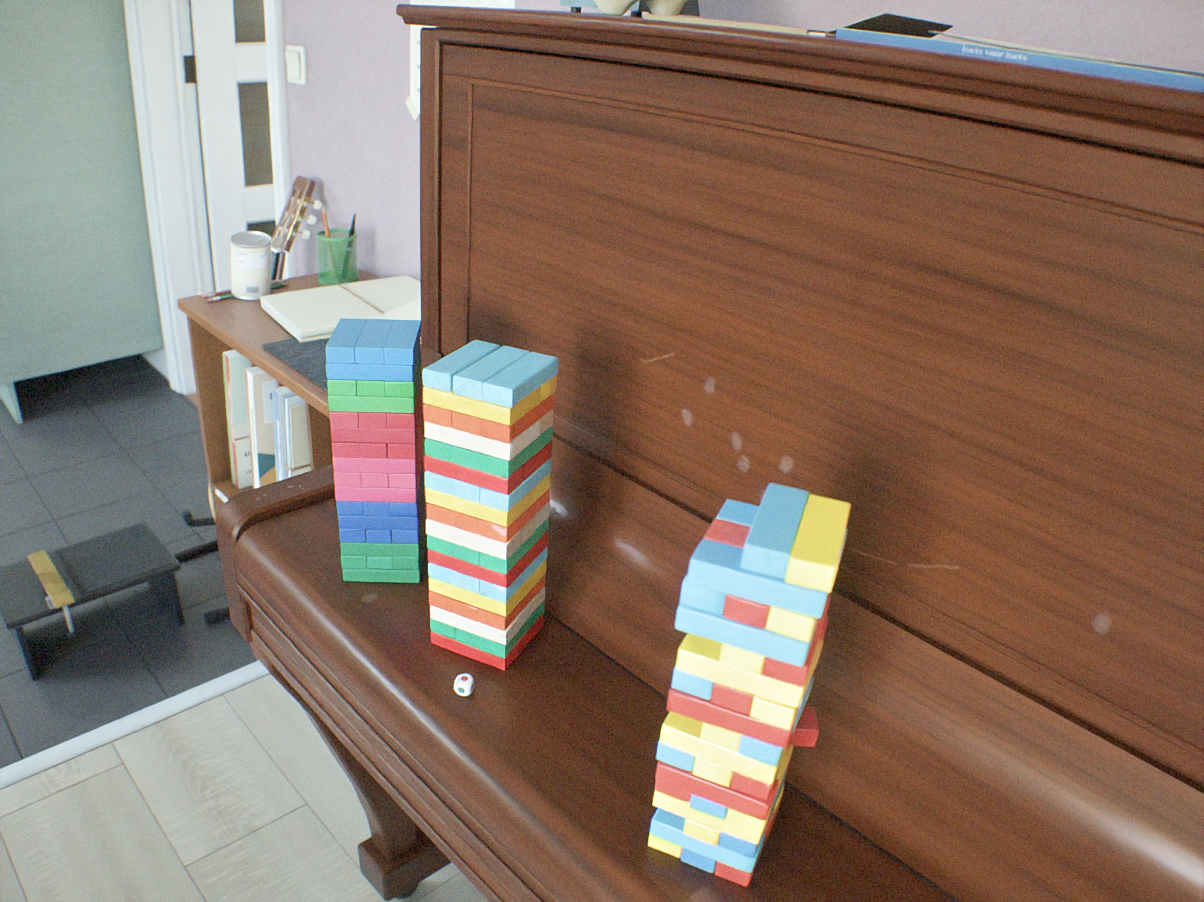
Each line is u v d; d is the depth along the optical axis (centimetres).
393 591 85.9
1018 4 82.8
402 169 169.2
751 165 67.2
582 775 67.0
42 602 174.9
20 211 256.0
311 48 182.0
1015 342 56.1
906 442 64.2
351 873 144.8
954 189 56.1
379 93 168.0
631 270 79.6
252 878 141.7
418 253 173.1
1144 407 51.1
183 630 196.7
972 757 63.9
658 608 82.0
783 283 68.2
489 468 68.3
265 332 150.9
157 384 314.3
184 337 299.3
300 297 161.0
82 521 232.2
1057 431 55.6
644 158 74.7
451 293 100.8
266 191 294.5
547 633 82.0
